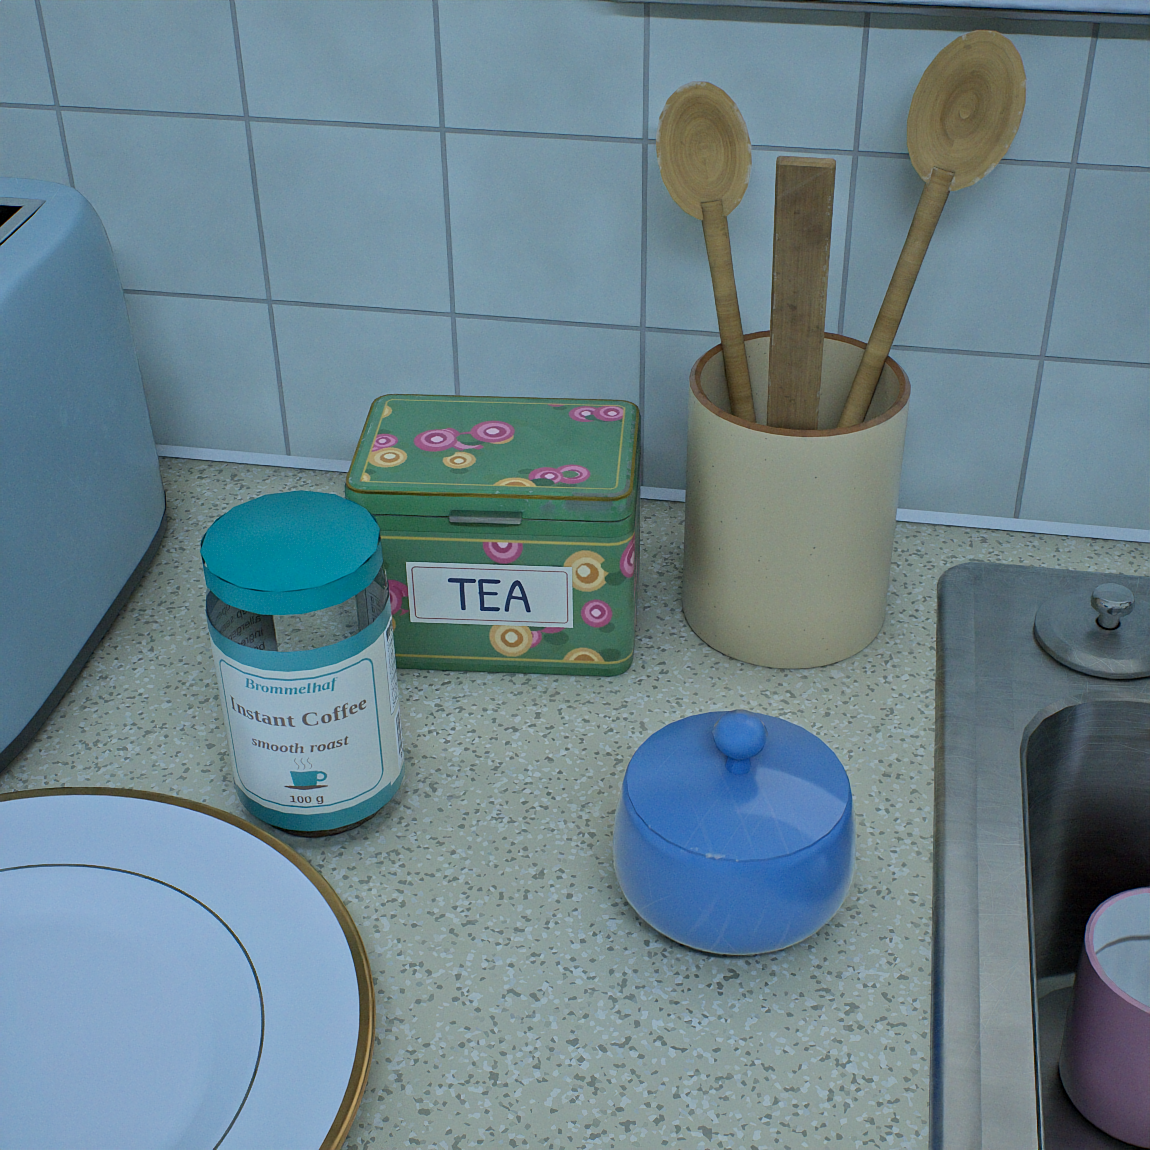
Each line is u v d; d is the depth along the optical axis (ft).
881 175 2.678
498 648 2.645
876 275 2.774
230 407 3.142
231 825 2.293
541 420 2.659
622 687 2.647
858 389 2.628
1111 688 2.622
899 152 2.652
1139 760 2.665
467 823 2.404
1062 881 2.789
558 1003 2.139
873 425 2.457
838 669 2.678
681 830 2.087
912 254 2.529
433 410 2.687
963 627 2.743
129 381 2.758
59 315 2.501
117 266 3.014
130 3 2.734
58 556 2.546
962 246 2.721
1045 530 2.977
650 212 2.781
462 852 2.357
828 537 2.538
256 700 2.211
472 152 2.776
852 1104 2.011
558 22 2.630
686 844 2.074
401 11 2.664
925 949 2.206
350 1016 2.028
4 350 2.357
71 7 2.755
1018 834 2.364
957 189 2.488
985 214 2.685
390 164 2.813
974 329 2.798
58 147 2.901
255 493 3.111
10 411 2.375
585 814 2.416
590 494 2.486
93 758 2.523
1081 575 2.856
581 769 2.494
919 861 2.335
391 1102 2.019
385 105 2.756
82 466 2.601
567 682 2.658
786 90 2.628
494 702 2.620
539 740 2.547
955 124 2.468
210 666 2.699
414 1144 1.971
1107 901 2.617
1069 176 2.627
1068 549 2.941
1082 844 2.758
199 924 2.182
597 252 2.837
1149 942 2.697
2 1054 2.049
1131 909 2.649
